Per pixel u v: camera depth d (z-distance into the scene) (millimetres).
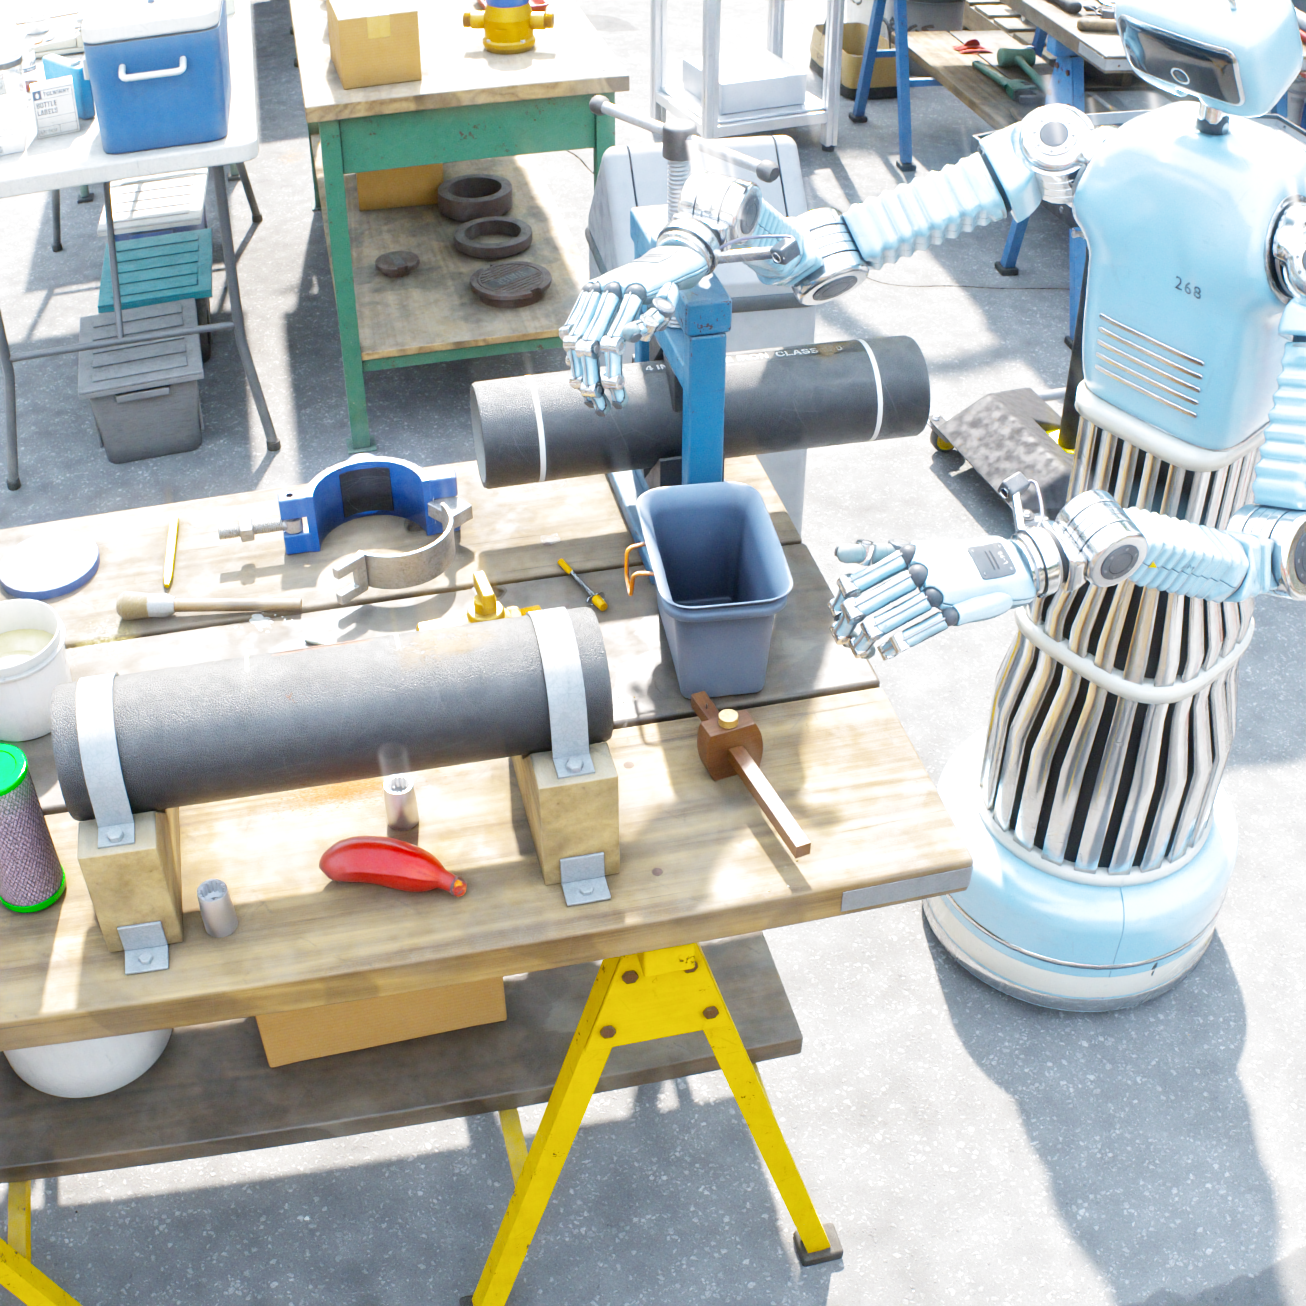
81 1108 1826
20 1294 1686
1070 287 3905
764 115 4809
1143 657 1990
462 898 1450
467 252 3759
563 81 3107
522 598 1799
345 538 1890
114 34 2842
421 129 3134
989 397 3446
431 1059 1903
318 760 1359
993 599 1401
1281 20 1490
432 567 1790
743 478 1991
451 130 3151
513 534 1896
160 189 4232
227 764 1340
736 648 1622
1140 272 1760
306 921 1425
